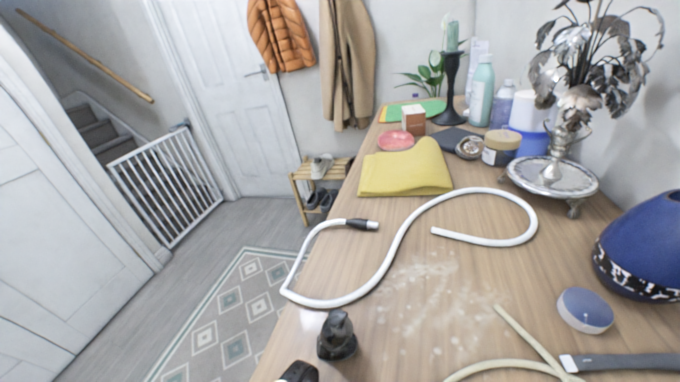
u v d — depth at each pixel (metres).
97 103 1.940
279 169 1.880
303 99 1.409
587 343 0.157
